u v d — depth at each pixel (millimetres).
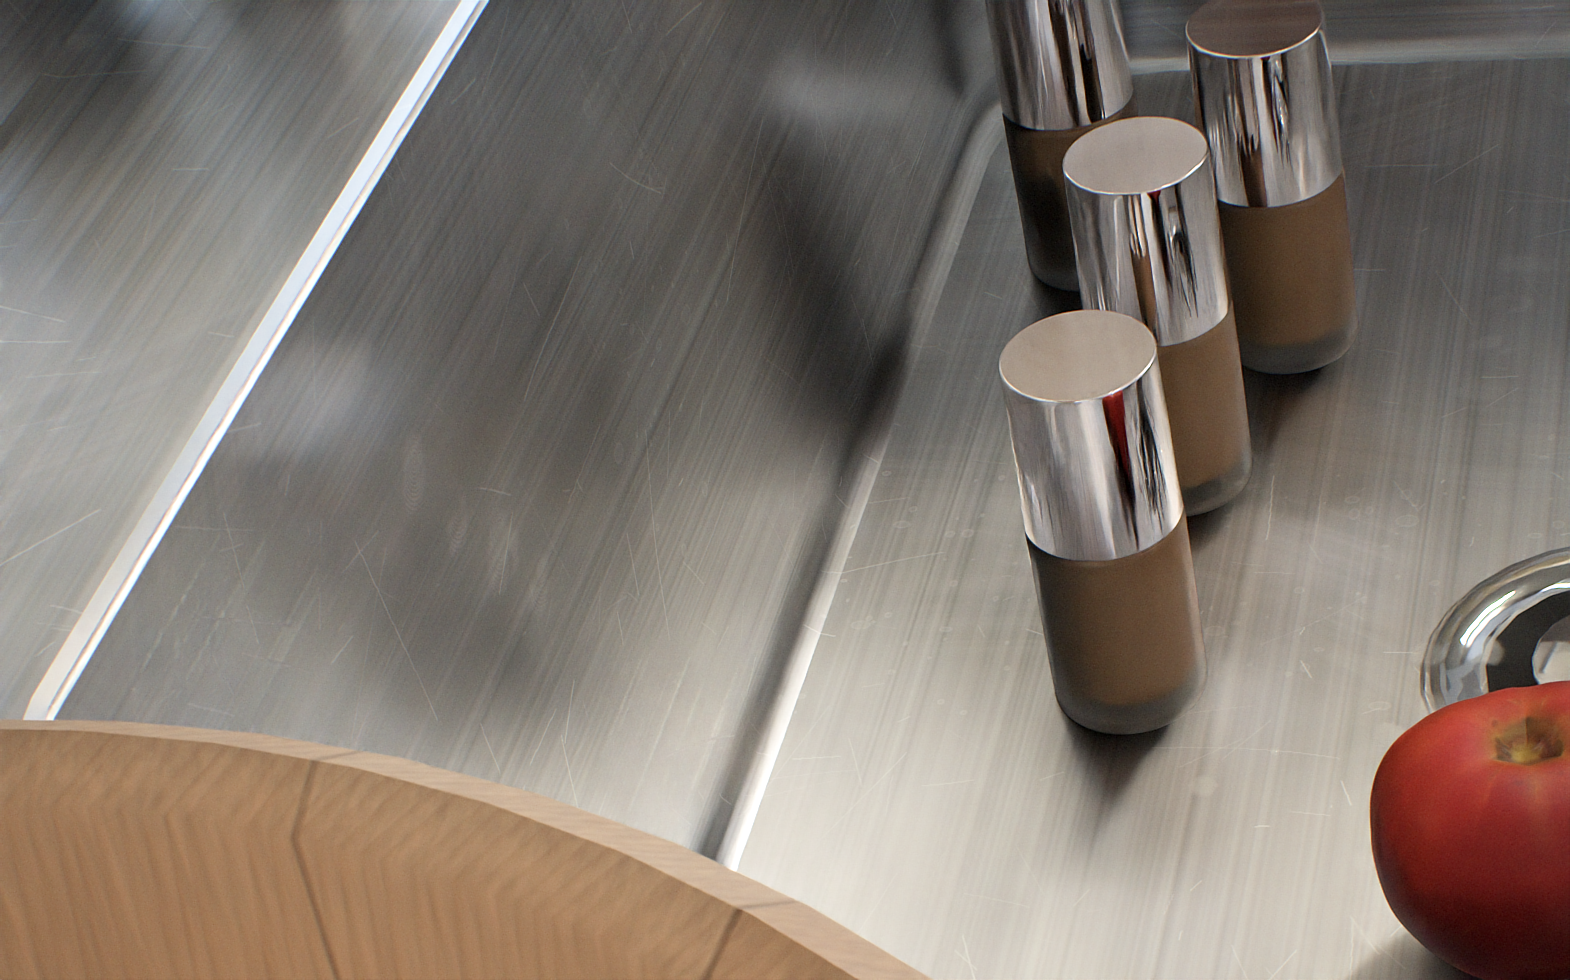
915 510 795
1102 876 686
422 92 583
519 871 270
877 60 838
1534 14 903
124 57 611
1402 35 917
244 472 516
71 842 293
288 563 529
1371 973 651
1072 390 659
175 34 615
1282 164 768
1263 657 730
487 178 606
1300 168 770
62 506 496
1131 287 729
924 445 815
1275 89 754
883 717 738
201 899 292
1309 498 771
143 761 288
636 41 679
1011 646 749
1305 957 657
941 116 892
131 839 290
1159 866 685
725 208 728
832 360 798
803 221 779
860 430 816
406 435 572
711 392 717
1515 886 601
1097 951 669
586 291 651
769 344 754
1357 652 726
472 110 601
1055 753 718
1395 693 713
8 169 585
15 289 551
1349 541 756
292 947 291
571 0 646
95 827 290
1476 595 731
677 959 260
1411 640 726
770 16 760
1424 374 801
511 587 613
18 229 567
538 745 624
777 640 755
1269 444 790
